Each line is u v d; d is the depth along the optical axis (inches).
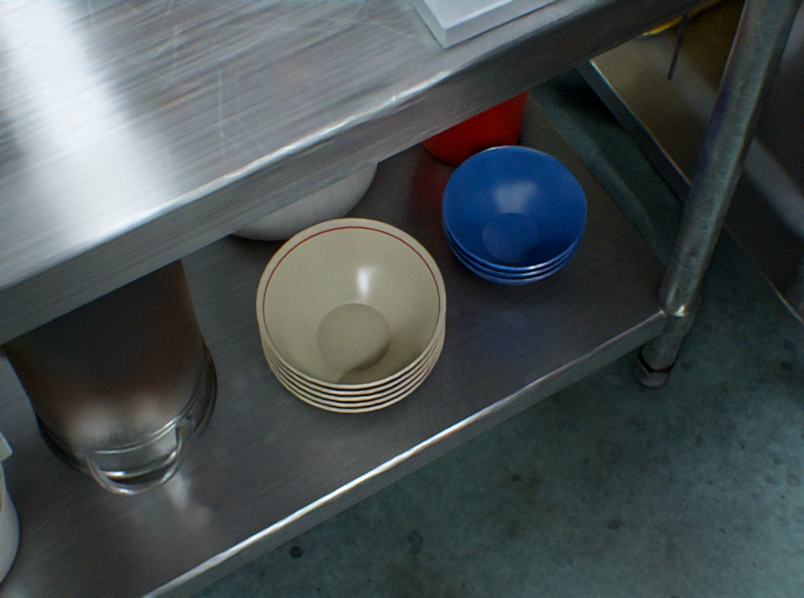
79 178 27.41
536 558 52.28
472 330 50.16
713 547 52.47
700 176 43.86
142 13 29.67
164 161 27.62
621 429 55.05
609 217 52.70
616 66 57.10
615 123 63.05
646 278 51.27
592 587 51.68
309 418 48.33
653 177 61.46
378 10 29.68
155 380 43.18
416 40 29.23
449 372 49.27
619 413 55.42
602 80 56.94
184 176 27.42
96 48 29.17
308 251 47.31
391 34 29.32
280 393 48.87
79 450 45.93
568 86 64.19
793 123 55.51
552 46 29.99
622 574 51.93
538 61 30.16
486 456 54.48
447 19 28.57
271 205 28.89
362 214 52.84
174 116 28.21
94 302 37.97
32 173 27.48
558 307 50.64
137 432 44.92
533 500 53.50
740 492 53.62
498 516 53.17
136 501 46.78
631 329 50.17
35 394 43.27
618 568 52.06
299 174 28.57
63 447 46.57
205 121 28.14
